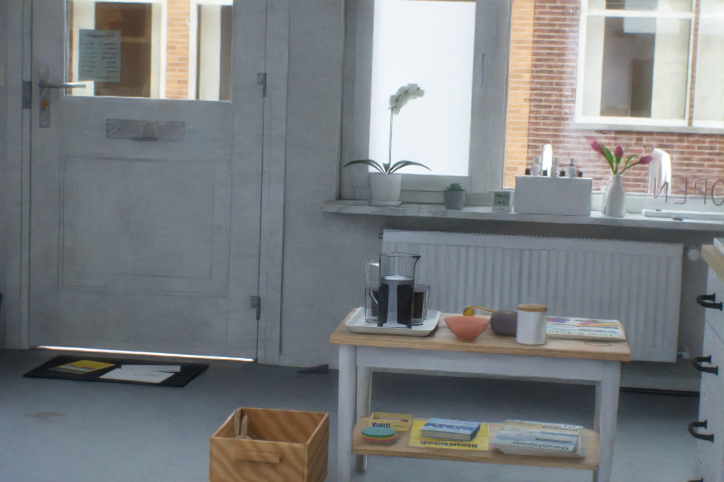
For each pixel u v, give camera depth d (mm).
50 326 5621
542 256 5237
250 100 5416
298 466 3635
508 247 5245
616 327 3825
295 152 5412
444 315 3996
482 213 5173
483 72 5316
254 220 5465
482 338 3654
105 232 5555
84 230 5565
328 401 4918
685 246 5253
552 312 5250
